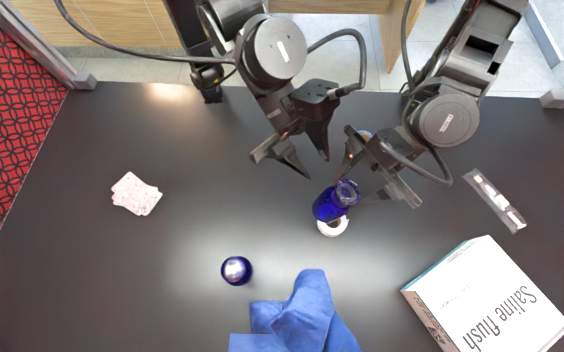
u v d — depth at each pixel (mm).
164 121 720
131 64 1754
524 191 634
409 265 566
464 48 327
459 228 598
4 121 601
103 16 1489
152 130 708
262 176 652
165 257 575
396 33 1564
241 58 300
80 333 517
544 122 714
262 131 706
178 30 527
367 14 1767
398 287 549
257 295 543
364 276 558
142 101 748
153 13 1465
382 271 561
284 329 464
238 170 659
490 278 485
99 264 569
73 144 692
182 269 565
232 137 698
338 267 565
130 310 533
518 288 478
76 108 739
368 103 742
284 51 273
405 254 575
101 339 513
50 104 712
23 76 638
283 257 574
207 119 722
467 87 322
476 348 441
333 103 299
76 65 1752
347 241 587
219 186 642
